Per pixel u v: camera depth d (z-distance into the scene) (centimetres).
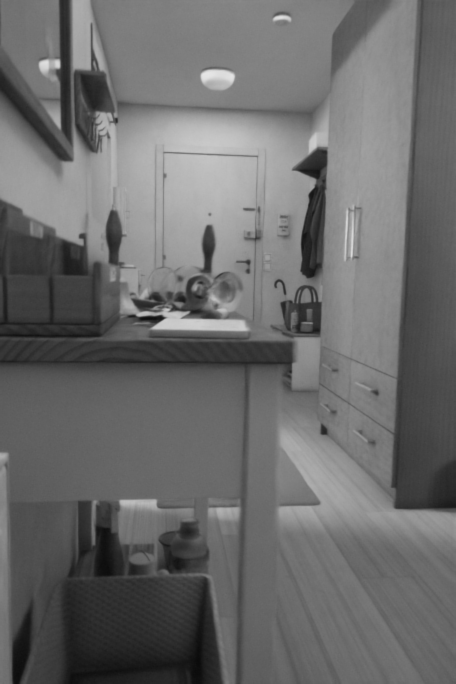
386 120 233.3
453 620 152.5
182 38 392.3
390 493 239.5
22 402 57.7
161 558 147.2
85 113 152.9
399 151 220.0
